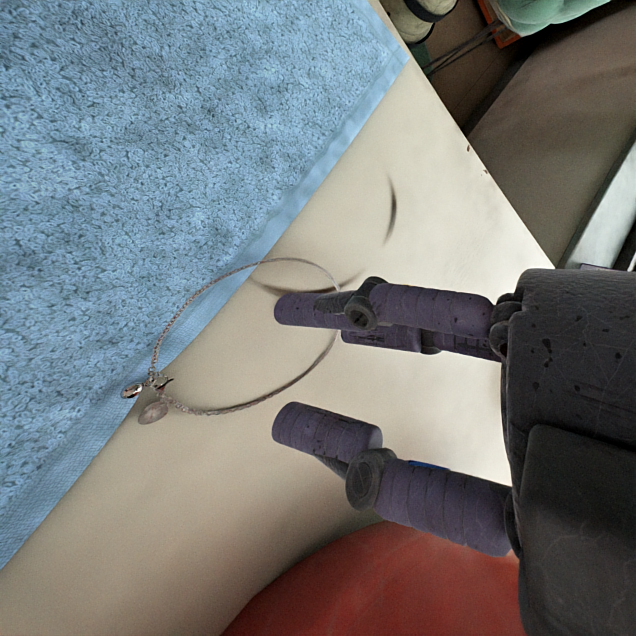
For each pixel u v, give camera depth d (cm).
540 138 94.5
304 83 17.1
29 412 13.1
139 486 15.3
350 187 19.5
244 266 15.7
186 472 16.1
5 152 12.3
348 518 21.2
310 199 18.1
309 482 19.5
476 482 10.3
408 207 22.1
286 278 17.7
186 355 15.5
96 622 15.2
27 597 14.1
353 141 19.4
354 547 18.7
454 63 135.4
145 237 14.1
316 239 18.5
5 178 12.3
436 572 16.9
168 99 14.2
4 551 13.3
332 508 20.5
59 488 13.7
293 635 15.8
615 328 7.7
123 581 15.5
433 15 64.3
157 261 14.3
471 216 25.9
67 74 12.8
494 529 9.4
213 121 15.1
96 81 13.2
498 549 9.4
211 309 15.5
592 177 70.8
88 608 15.0
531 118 106.4
